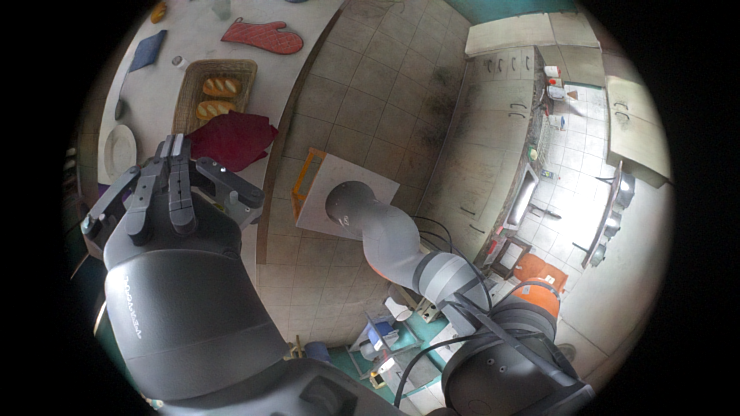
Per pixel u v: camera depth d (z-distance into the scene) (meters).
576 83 0.665
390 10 0.880
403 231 0.481
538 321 0.132
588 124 0.690
